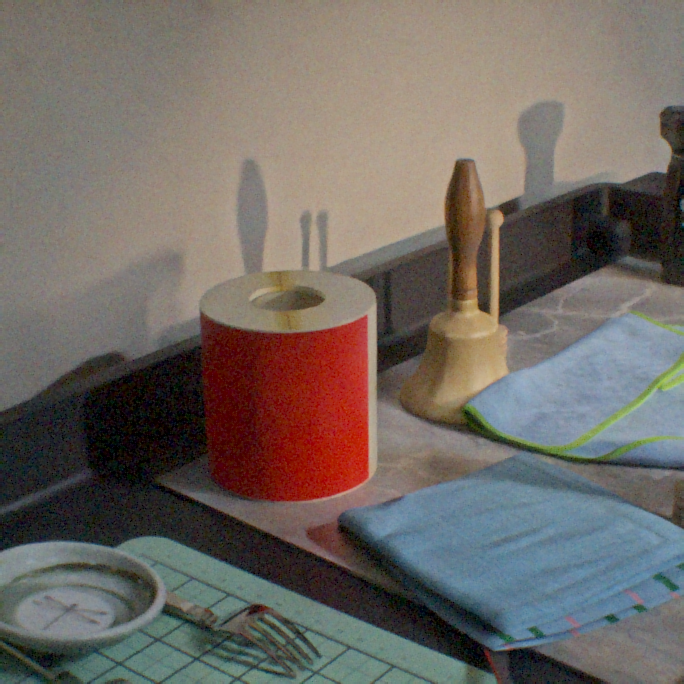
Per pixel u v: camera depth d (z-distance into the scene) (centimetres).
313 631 64.2
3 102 75.7
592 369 90.9
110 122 82.0
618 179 130.5
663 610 65.0
